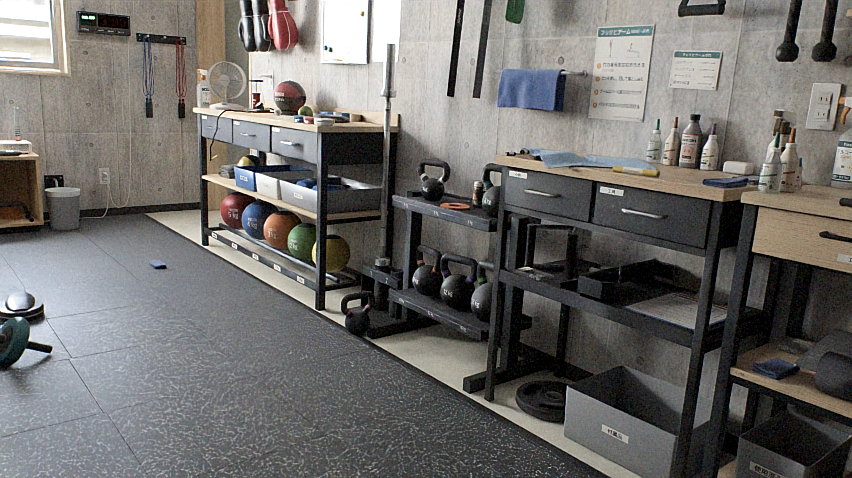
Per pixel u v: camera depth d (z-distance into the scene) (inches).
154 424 80.59
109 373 93.60
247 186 144.51
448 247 118.46
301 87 144.99
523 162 80.29
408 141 124.35
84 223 184.68
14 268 140.10
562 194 77.04
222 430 80.03
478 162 110.23
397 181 128.32
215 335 109.38
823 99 68.73
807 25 69.51
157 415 82.76
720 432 64.76
